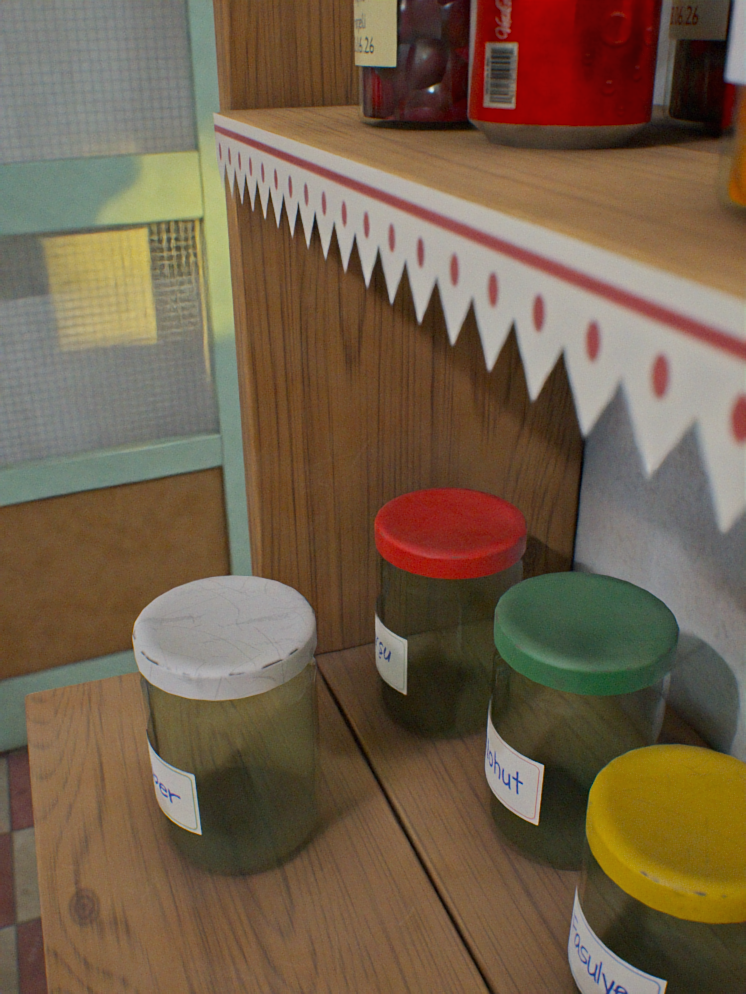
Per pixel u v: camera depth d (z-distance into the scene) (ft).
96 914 1.572
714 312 0.521
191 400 5.931
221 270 5.104
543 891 1.612
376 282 1.888
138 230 5.400
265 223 1.766
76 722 2.015
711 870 1.159
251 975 1.468
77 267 5.371
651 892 1.157
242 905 1.589
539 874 1.645
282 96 1.681
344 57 1.689
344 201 1.073
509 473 2.191
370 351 1.946
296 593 1.642
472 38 1.087
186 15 4.567
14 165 4.487
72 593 5.551
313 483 2.029
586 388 0.658
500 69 1.050
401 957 1.496
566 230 0.662
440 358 2.007
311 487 2.031
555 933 1.535
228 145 1.579
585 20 0.994
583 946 1.308
